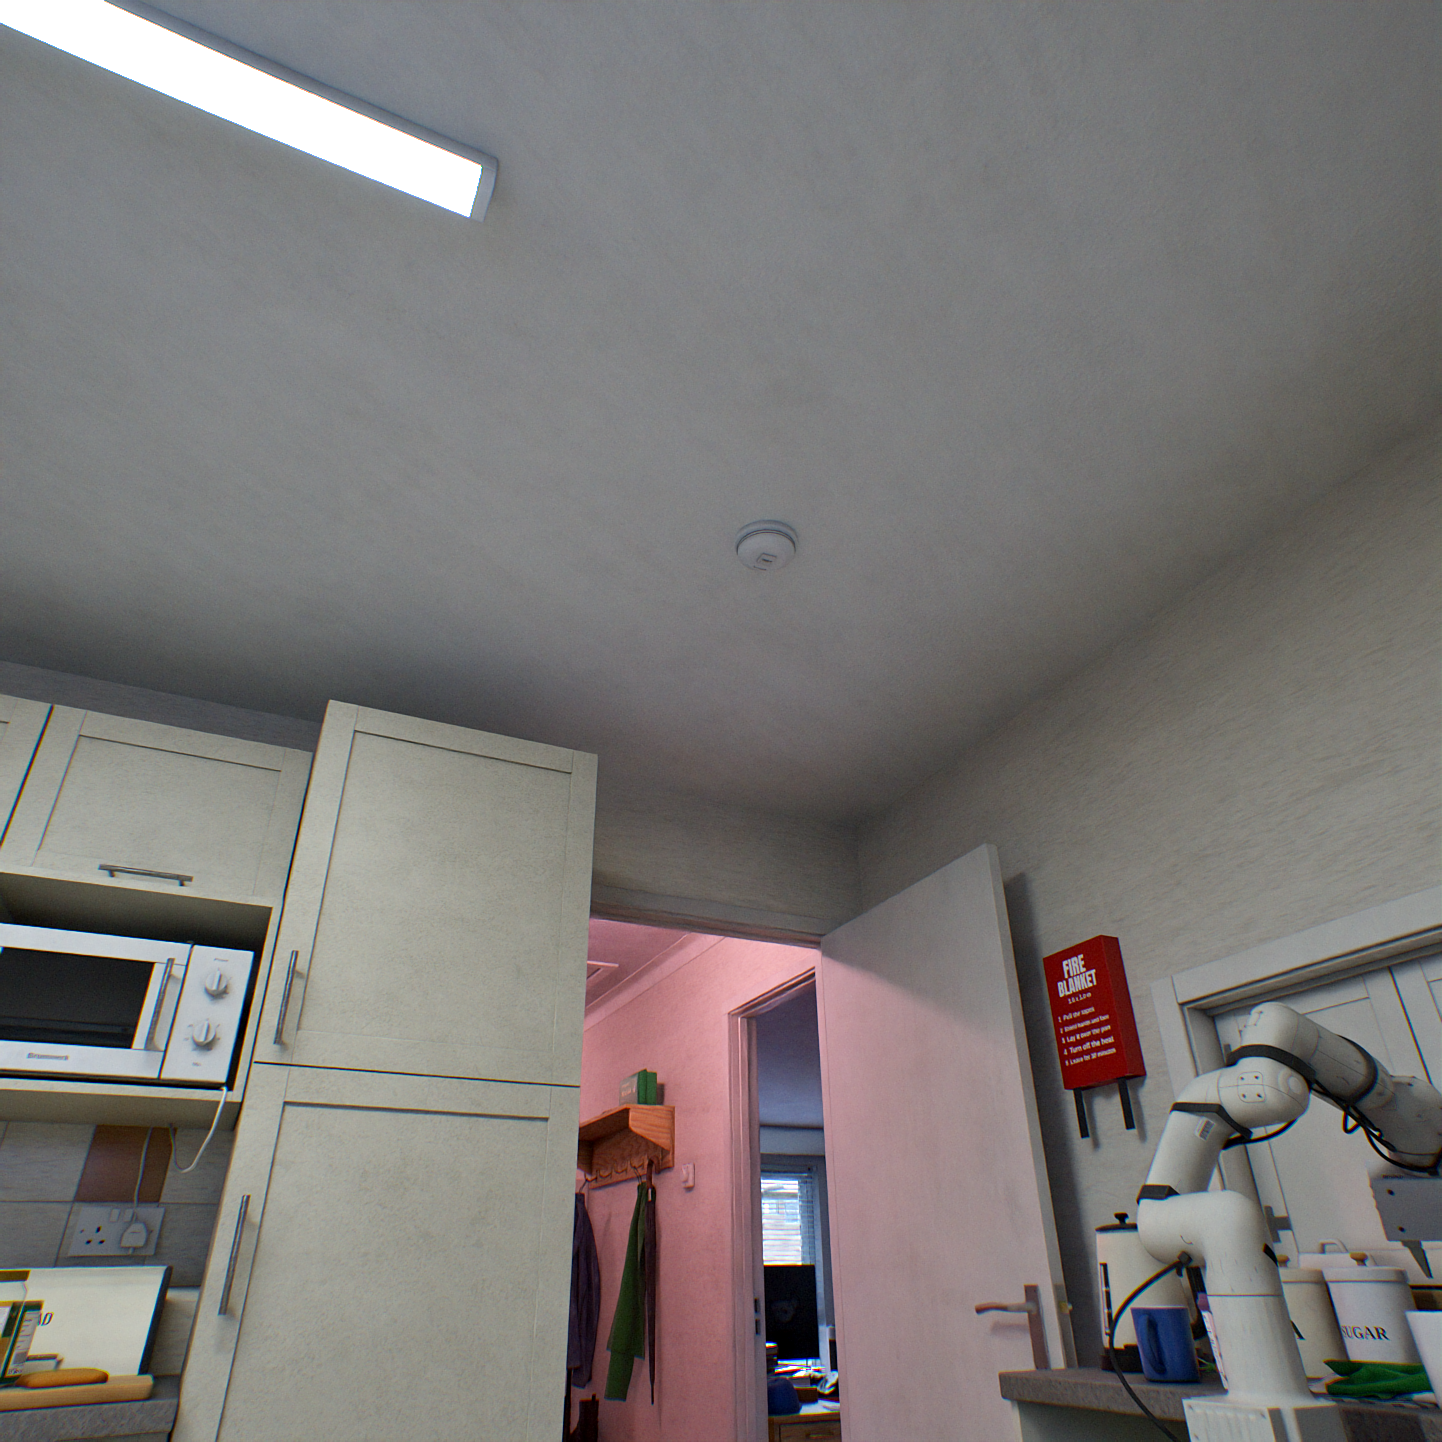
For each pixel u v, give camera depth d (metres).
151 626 2.277
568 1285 1.778
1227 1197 1.149
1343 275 1.526
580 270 1.503
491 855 2.099
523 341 1.614
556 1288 1.767
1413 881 1.647
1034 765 2.571
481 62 1.247
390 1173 1.743
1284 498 1.956
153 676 2.459
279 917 2.020
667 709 2.630
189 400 1.708
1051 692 2.568
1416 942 1.642
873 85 1.276
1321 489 1.935
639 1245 4.079
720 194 1.401
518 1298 1.741
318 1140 1.718
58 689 2.415
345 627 2.292
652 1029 4.577
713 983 4.079
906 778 2.998
